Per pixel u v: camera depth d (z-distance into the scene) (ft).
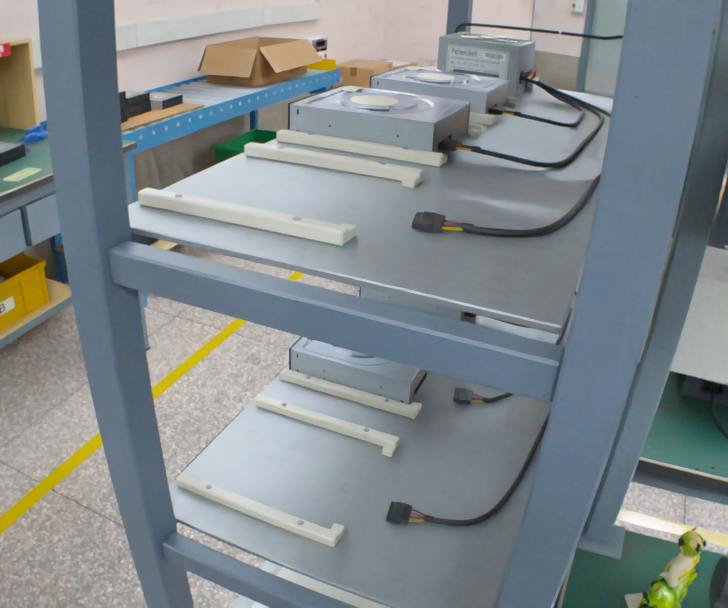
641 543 2.481
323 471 2.387
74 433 6.488
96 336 1.652
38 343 7.918
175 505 2.179
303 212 1.745
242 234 1.598
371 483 2.345
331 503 2.246
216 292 1.452
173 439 6.553
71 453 6.218
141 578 2.173
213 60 10.429
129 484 1.906
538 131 2.768
